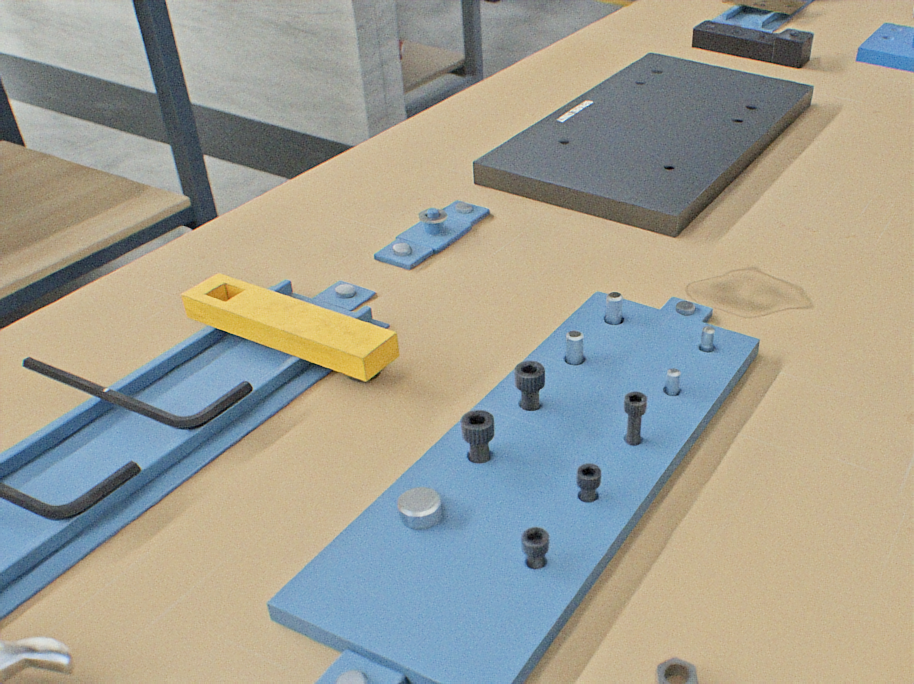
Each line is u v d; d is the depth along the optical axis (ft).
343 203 1.912
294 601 1.083
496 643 1.052
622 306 1.611
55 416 1.356
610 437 1.340
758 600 1.160
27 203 6.093
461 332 1.577
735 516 1.272
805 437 1.410
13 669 0.985
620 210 1.891
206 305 1.474
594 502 1.235
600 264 1.777
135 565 1.150
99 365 1.454
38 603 1.098
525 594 1.109
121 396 1.323
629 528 1.228
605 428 1.355
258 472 1.288
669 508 1.277
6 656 0.986
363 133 7.808
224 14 7.749
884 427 1.439
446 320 1.602
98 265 5.822
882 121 2.421
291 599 1.085
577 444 1.324
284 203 1.899
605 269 1.764
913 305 1.722
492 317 1.617
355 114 7.735
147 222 6.043
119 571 1.141
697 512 1.274
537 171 1.962
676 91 2.369
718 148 2.106
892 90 2.605
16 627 1.070
